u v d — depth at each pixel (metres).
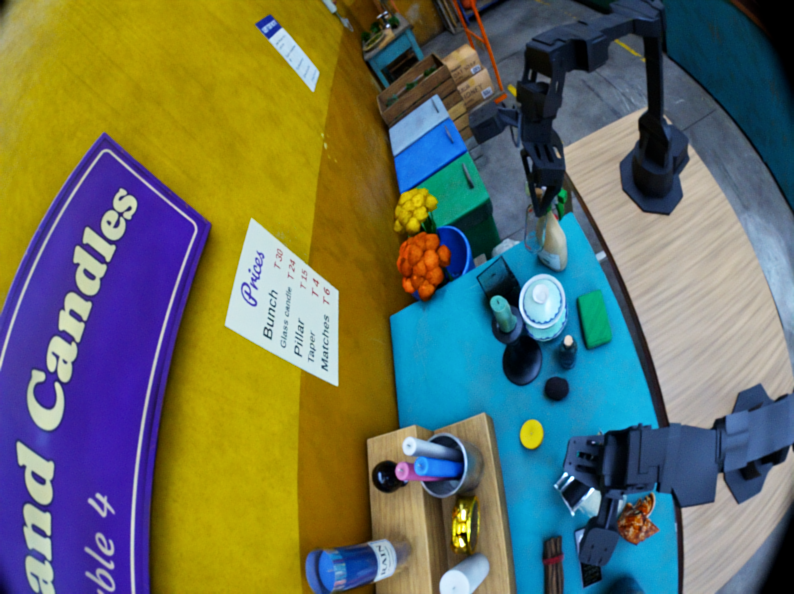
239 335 0.399
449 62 1.735
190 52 0.434
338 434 0.512
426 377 0.705
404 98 1.536
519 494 0.462
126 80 0.278
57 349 0.144
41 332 0.128
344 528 0.431
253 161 0.547
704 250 0.338
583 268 0.538
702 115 0.752
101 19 0.204
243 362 0.390
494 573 0.372
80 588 0.073
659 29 0.185
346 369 0.604
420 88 1.497
